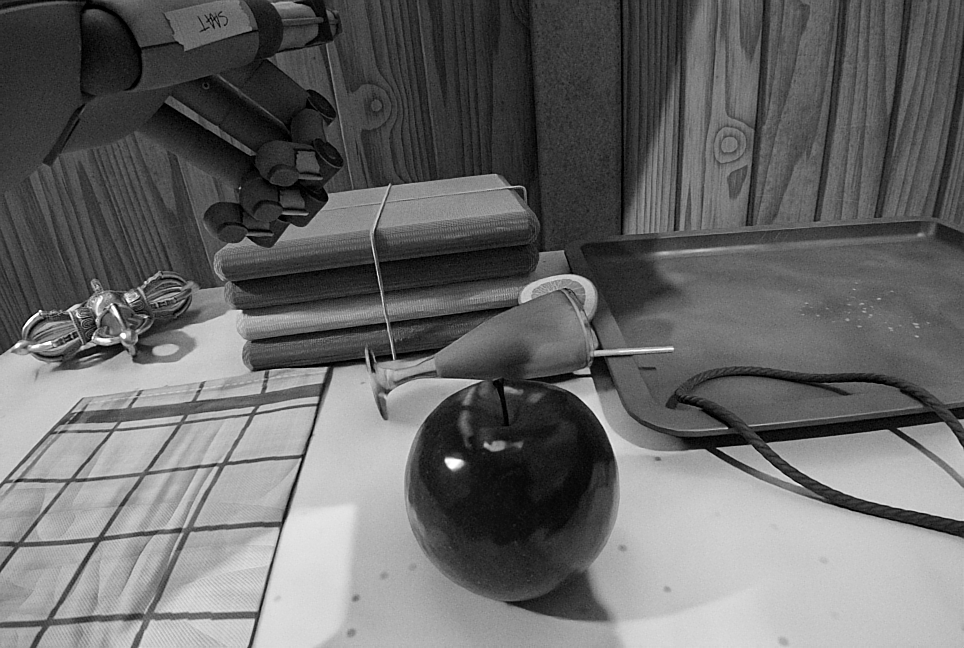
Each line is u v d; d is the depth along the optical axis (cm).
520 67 55.3
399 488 23.3
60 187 56.8
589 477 15.5
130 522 22.0
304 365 34.8
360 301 33.0
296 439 27.0
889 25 54.0
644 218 62.6
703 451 23.5
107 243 60.5
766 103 56.7
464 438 16.0
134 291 41.2
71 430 29.0
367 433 27.3
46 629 16.8
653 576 17.9
